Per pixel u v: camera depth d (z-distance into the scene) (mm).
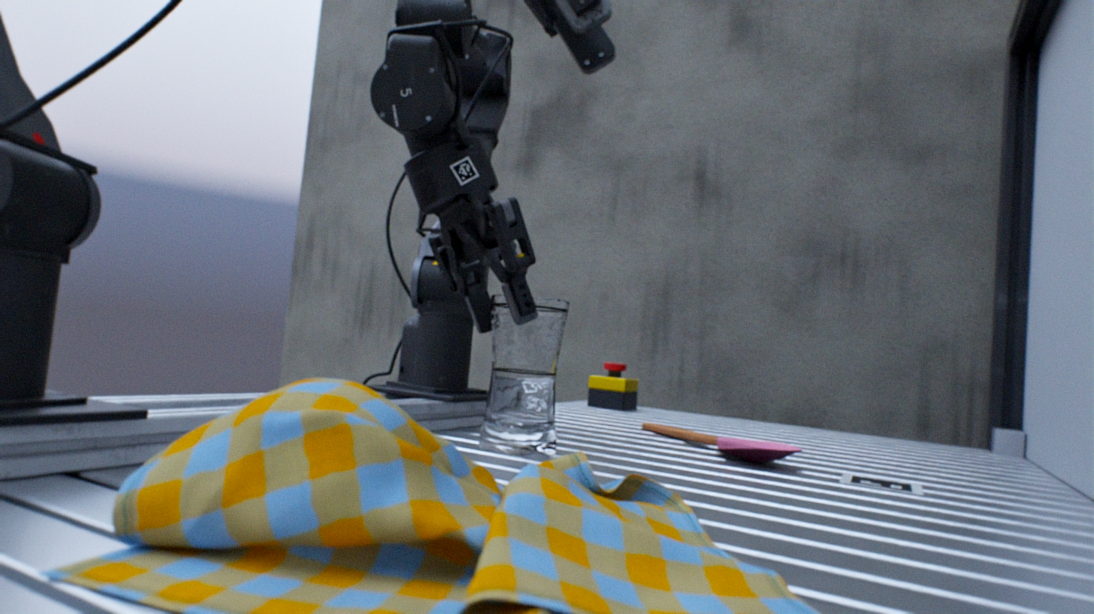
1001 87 1135
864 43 1245
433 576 272
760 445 707
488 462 550
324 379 337
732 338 1311
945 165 1164
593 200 1484
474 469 345
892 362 1175
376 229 1784
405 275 1722
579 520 293
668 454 686
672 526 364
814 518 448
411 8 574
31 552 264
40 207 396
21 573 249
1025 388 997
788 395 1252
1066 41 853
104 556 263
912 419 1152
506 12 1646
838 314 1223
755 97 1333
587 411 1095
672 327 1371
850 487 589
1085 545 440
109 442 417
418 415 685
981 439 1102
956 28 1175
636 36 1471
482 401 779
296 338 1891
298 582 253
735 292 1316
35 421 367
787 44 1313
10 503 342
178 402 533
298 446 270
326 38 1947
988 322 1113
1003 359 1018
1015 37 999
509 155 1602
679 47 1420
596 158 1490
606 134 1484
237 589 242
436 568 278
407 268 1721
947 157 1163
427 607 240
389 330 1730
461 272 634
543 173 1552
